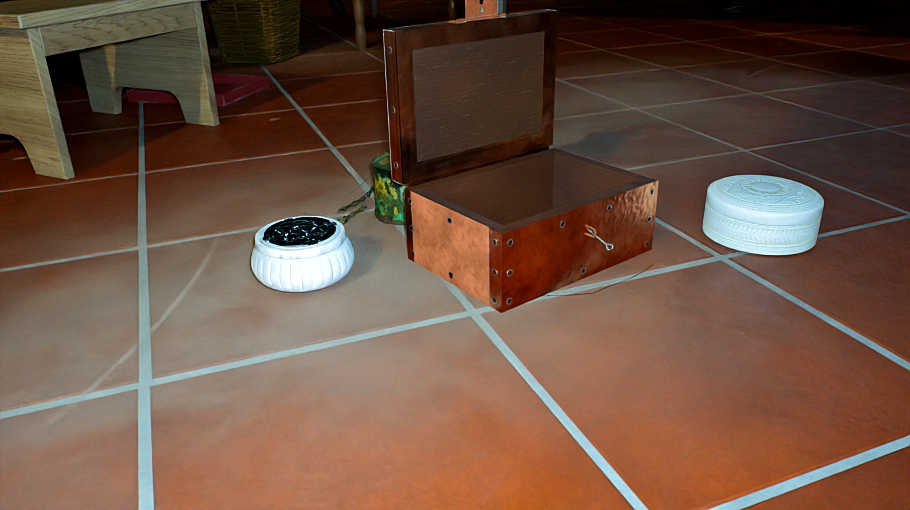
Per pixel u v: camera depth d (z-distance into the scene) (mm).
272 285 742
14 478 514
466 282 746
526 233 695
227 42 1943
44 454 537
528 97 868
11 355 662
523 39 833
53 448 543
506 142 868
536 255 715
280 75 1819
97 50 1438
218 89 1671
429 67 766
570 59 1935
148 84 1414
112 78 1451
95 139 1320
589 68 1819
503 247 682
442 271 777
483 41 798
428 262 795
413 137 782
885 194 987
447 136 811
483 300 730
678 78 1692
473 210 848
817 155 1148
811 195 829
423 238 790
